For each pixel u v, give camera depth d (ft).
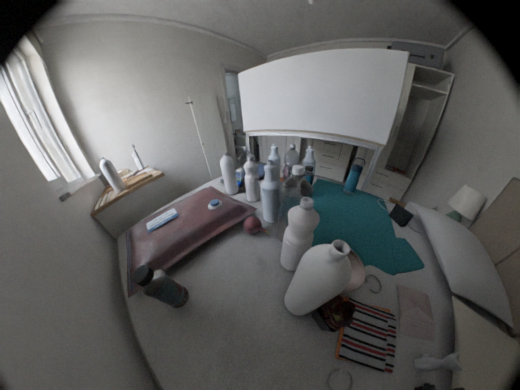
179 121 4.333
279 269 1.241
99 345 0.477
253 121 3.306
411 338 0.531
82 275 0.756
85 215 1.327
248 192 2.067
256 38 3.213
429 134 2.381
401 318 0.665
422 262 0.978
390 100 1.166
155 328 0.846
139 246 1.296
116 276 1.401
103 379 0.305
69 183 1.451
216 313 0.974
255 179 1.897
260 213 1.942
